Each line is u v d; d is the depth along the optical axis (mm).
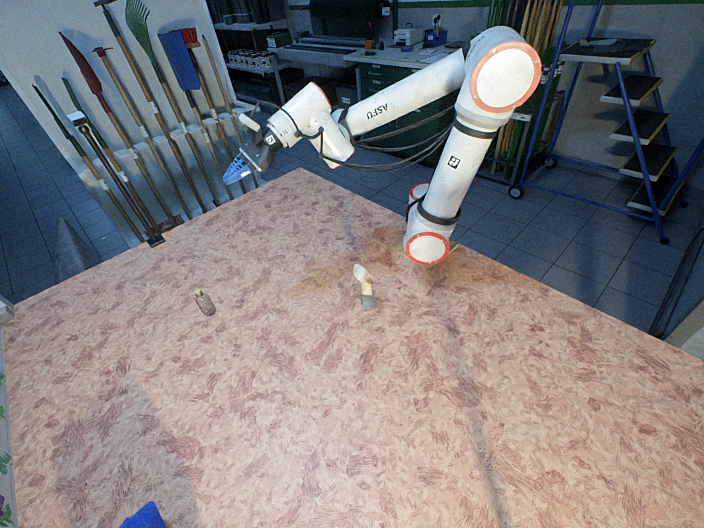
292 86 4189
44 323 1072
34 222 3228
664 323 1424
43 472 733
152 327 1010
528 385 760
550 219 2434
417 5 3119
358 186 3077
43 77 1984
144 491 684
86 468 729
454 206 811
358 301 999
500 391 757
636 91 1974
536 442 674
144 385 866
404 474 657
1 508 653
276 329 955
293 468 686
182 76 2187
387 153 3496
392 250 1154
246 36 5222
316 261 1153
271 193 1536
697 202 2398
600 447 656
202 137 2771
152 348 952
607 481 615
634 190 2584
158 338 976
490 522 589
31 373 932
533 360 803
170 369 894
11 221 3293
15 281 2569
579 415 702
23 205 3527
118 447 756
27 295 1654
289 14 4338
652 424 675
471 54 651
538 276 2045
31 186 3872
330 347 891
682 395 710
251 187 3188
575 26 2397
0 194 3799
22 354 987
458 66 730
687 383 727
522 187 2579
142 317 1046
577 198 2366
